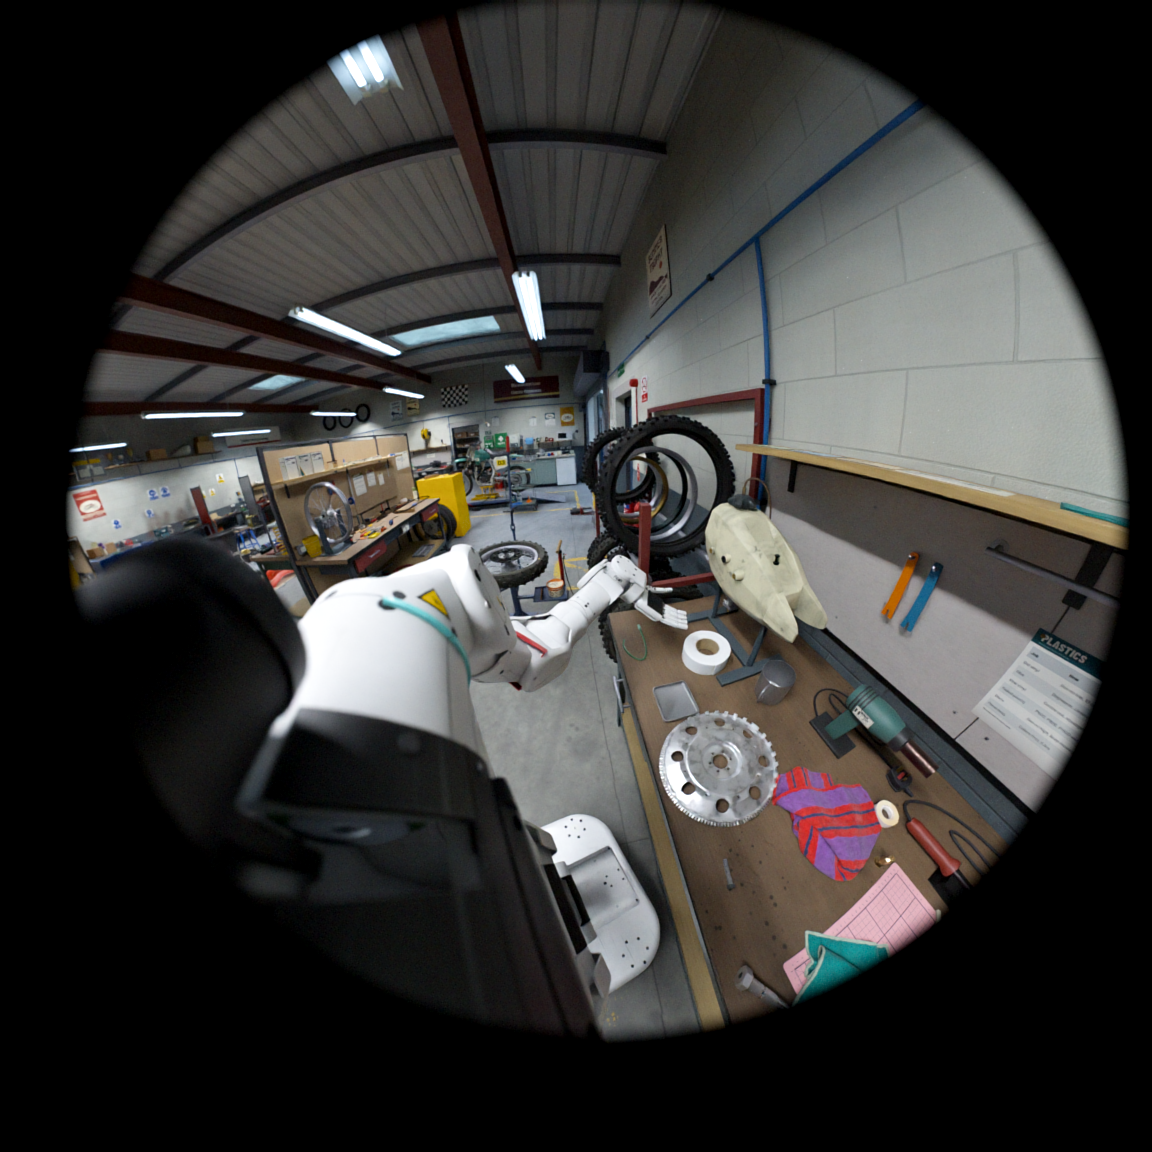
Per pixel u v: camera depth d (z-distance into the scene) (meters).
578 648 1.888
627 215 1.658
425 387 6.563
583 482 8.015
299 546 1.473
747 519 0.672
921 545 0.360
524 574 1.707
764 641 0.780
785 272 0.598
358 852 0.054
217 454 3.231
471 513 5.416
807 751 0.392
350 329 1.769
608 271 2.718
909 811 0.179
